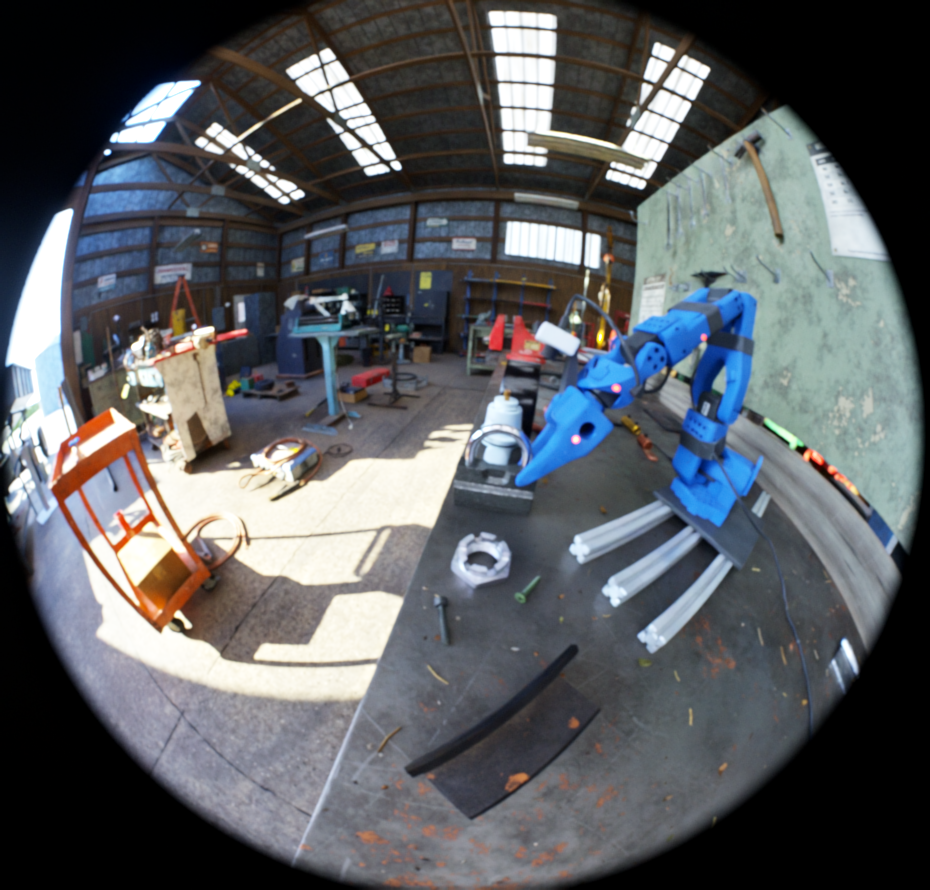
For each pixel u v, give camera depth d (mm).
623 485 320
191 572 624
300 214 5220
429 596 176
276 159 2940
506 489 254
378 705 96
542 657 132
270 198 4401
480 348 6663
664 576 182
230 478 1476
